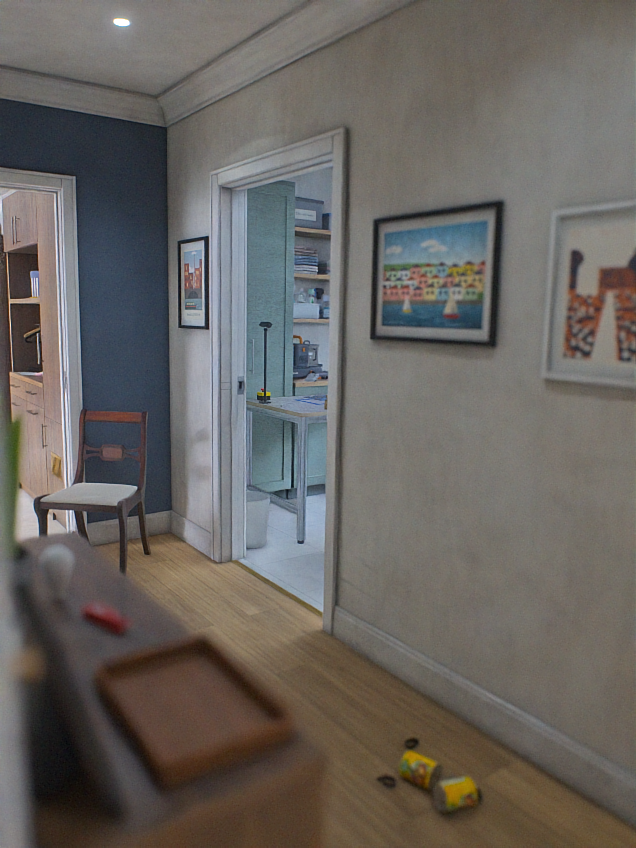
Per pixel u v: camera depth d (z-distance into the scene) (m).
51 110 3.621
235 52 3.118
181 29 2.911
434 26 2.266
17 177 3.555
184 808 0.815
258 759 0.910
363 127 2.597
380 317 2.594
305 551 4.075
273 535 4.359
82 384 3.933
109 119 3.804
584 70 1.843
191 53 3.184
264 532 4.129
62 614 1.335
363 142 2.604
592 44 1.817
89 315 3.899
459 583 2.380
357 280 2.699
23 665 0.953
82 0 2.639
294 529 4.490
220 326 3.651
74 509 3.461
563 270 1.942
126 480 4.172
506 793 2.010
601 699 1.956
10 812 0.542
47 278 4.146
